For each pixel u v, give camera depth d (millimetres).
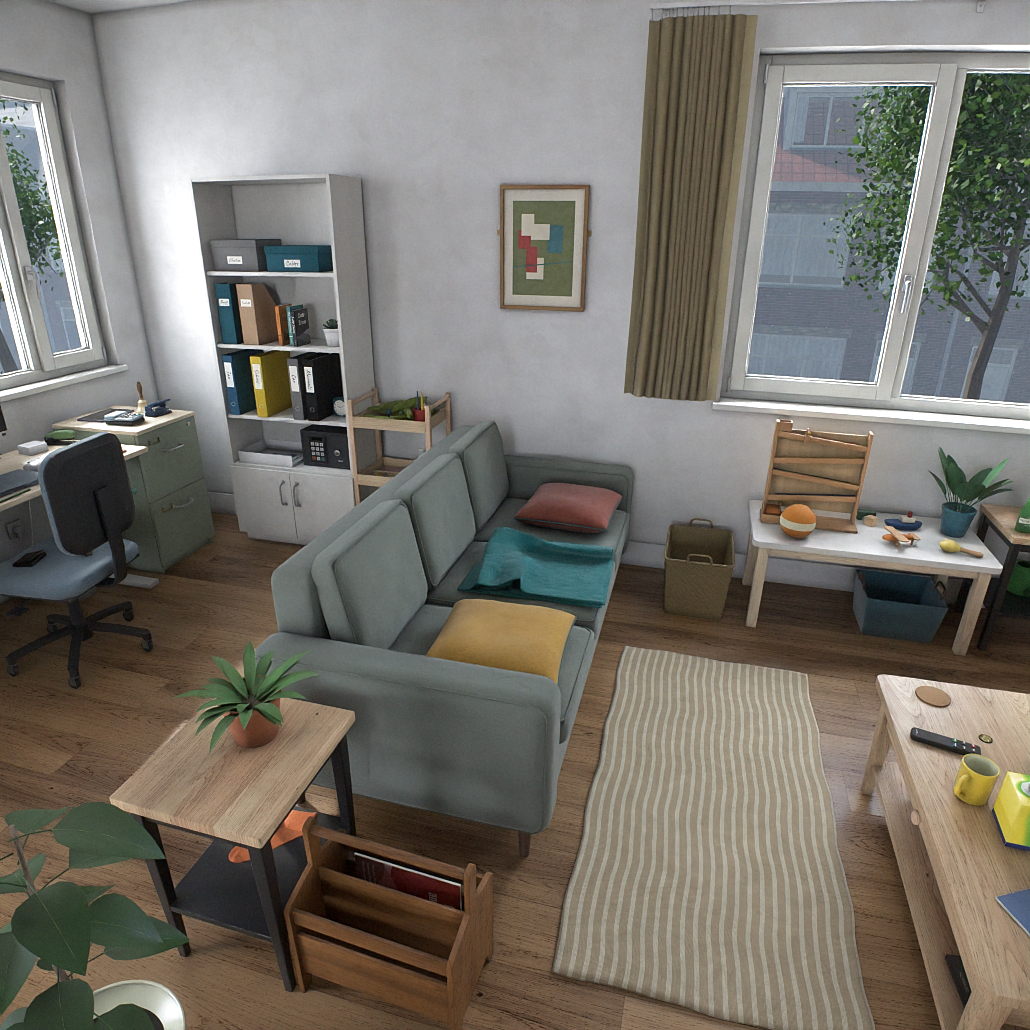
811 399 3291
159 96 3420
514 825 1863
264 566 3669
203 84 3340
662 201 2918
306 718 1693
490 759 1794
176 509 3589
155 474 3415
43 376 3451
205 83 3335
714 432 3352
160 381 4095
